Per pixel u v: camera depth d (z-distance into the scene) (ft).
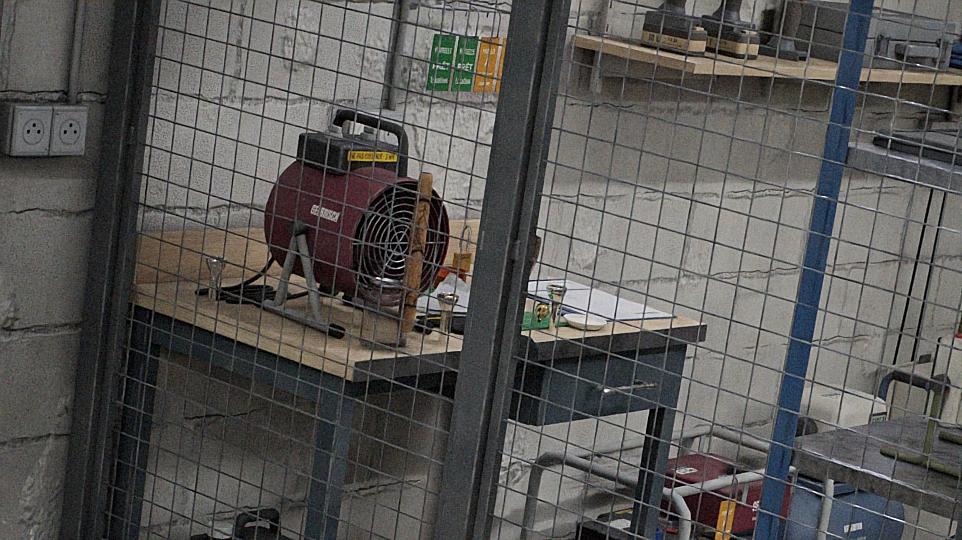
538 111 11.334
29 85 12.627
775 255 19.135
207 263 13.190
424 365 13.005
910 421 11.836
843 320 20.305
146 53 12.865
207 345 13.242
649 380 14.909
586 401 14.418
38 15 12.549
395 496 16.054
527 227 11.445
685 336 15.021
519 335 11.608
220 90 13.748
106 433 13.378
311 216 13.017
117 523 13.807
